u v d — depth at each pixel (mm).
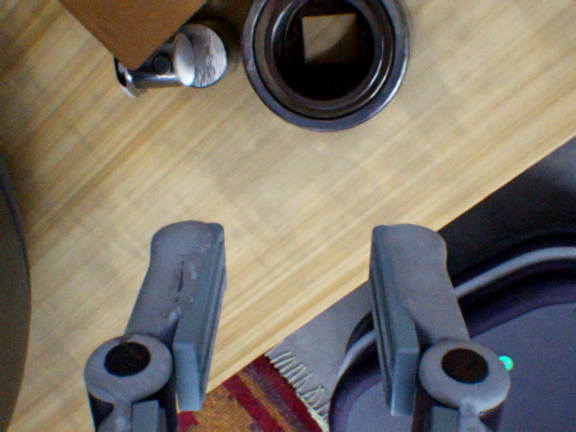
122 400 107
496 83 232
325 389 1362
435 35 232
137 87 232
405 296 124
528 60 228
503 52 229
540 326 927
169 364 112
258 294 279
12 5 263
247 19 229
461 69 233
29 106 275
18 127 280
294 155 257
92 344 307
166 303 122
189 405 123
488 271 1018
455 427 103
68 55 264
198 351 118
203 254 134
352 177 254
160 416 107
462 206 248
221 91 255
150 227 281
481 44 229
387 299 125
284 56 241
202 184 269
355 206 258
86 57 263
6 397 229
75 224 288
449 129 241
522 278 944
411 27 226
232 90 254
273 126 255
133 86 231
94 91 267
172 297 124
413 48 235
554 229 1052
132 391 108
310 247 267
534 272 973
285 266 272
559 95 229
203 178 268
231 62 239
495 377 109
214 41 234
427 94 238
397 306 123
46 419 327
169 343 121
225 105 256
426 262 132
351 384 1029
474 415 105
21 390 324
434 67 235
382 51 222
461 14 228
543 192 1142
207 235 138
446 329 118
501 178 242
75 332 307
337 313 1301
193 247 134
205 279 129
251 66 233
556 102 230
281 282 275
